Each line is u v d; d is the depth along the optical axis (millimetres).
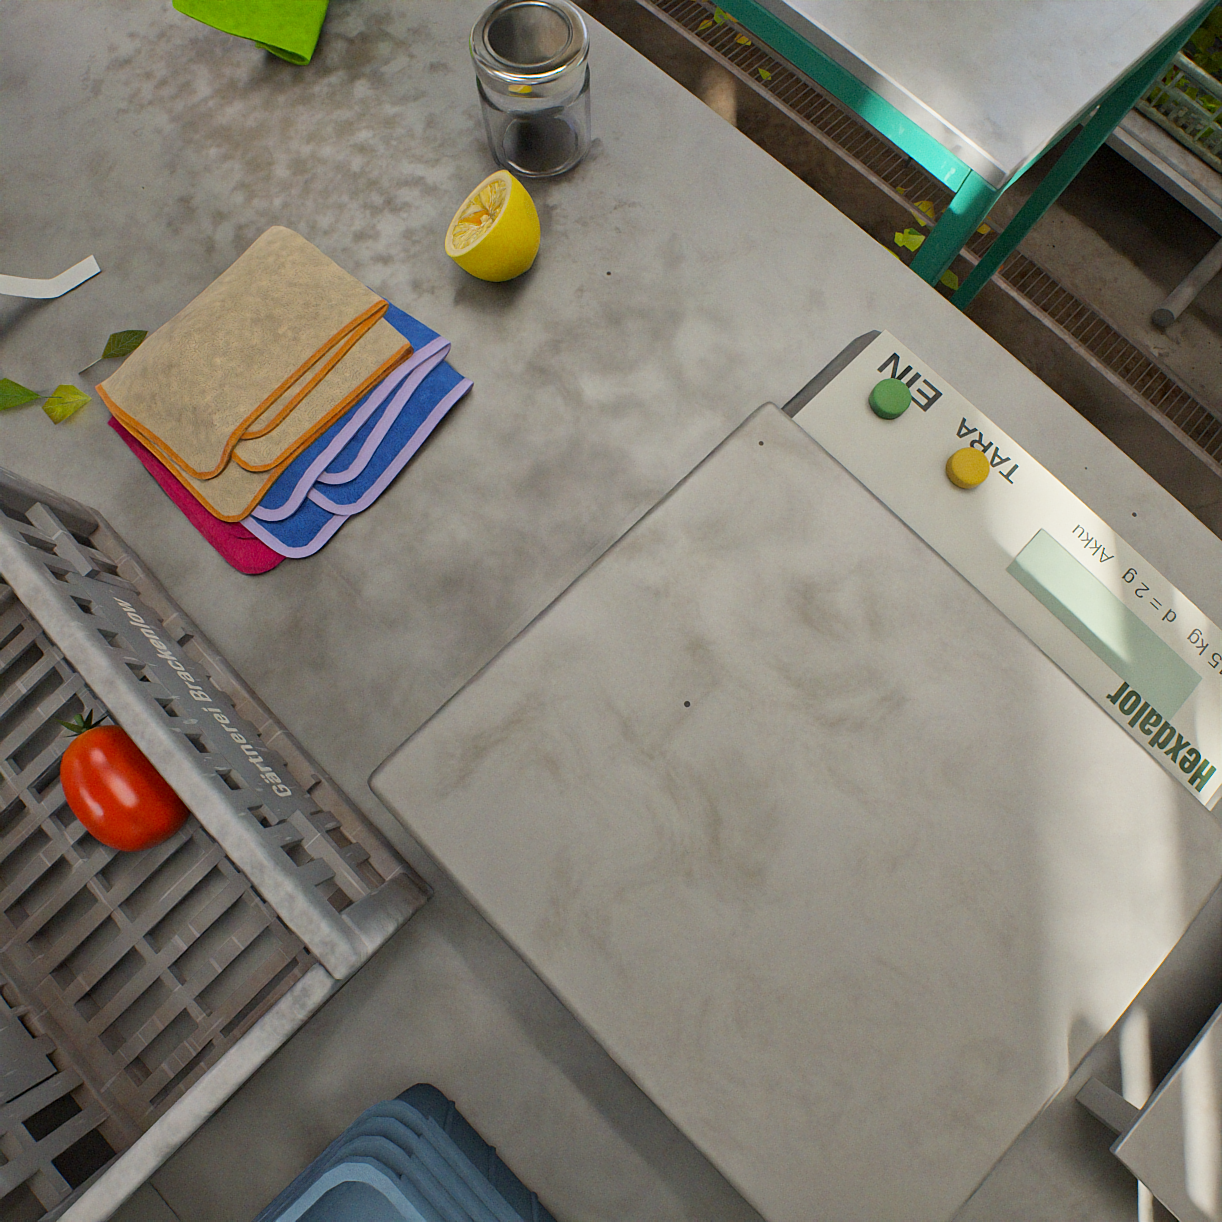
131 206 430
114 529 386
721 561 295
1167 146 1206
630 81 448
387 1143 248
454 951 342
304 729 364
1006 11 461
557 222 425
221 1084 222
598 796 276
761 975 263
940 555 297
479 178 432
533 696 284
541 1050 333
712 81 1512
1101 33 458
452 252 386
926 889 269
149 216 428
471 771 278
